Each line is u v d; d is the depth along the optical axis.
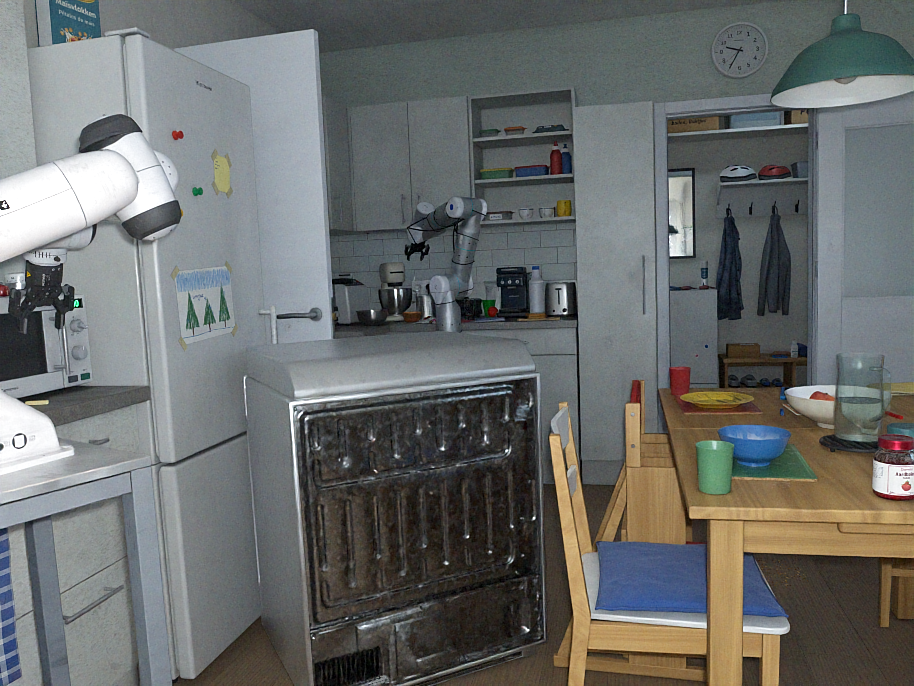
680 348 5.486
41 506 0.990
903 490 1.260
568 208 4.121
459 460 2.070
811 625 2.338
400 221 4.257
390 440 1.957
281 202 2.664
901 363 3.905
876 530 1.244
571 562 1.513
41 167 1.092
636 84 4.192
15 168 1.916
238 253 2.384
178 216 1.277
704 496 1.345
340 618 1.943
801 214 5.533
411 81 4.483
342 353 2.016
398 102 4.516
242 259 2.408
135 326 2.002
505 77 4.353
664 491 2.022
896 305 3.884
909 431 1.370
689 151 5.663
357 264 4.693
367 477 1.946
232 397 2.333
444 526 2.060
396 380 1.944
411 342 2.258
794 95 1.880
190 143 2.125
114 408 1.849
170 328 2.020
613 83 4.220
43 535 1.328
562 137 4.125
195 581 2.112
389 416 1.951
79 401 1.753
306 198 2.638
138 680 2.084
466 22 4.144
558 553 3.042
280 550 2.051
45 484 0.992
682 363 5.496
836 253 3.973
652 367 3.785
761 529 1.343
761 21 4.006
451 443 2.041
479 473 2.090
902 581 2.324
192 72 2.138
